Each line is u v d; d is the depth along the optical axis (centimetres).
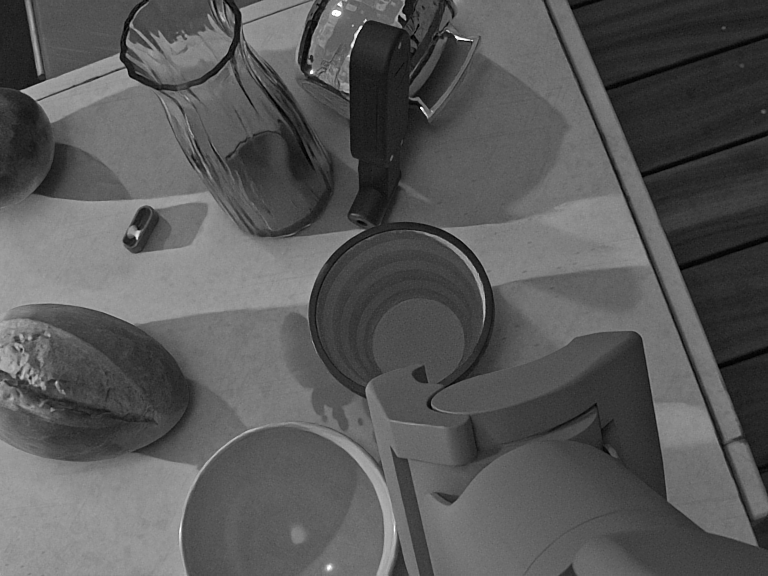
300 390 72.0
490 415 35.1
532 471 31.6
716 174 154.6
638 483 30.4
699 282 150.4
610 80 162.0
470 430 34.7
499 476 32.4
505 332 70.7
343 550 67.3
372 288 69.8
